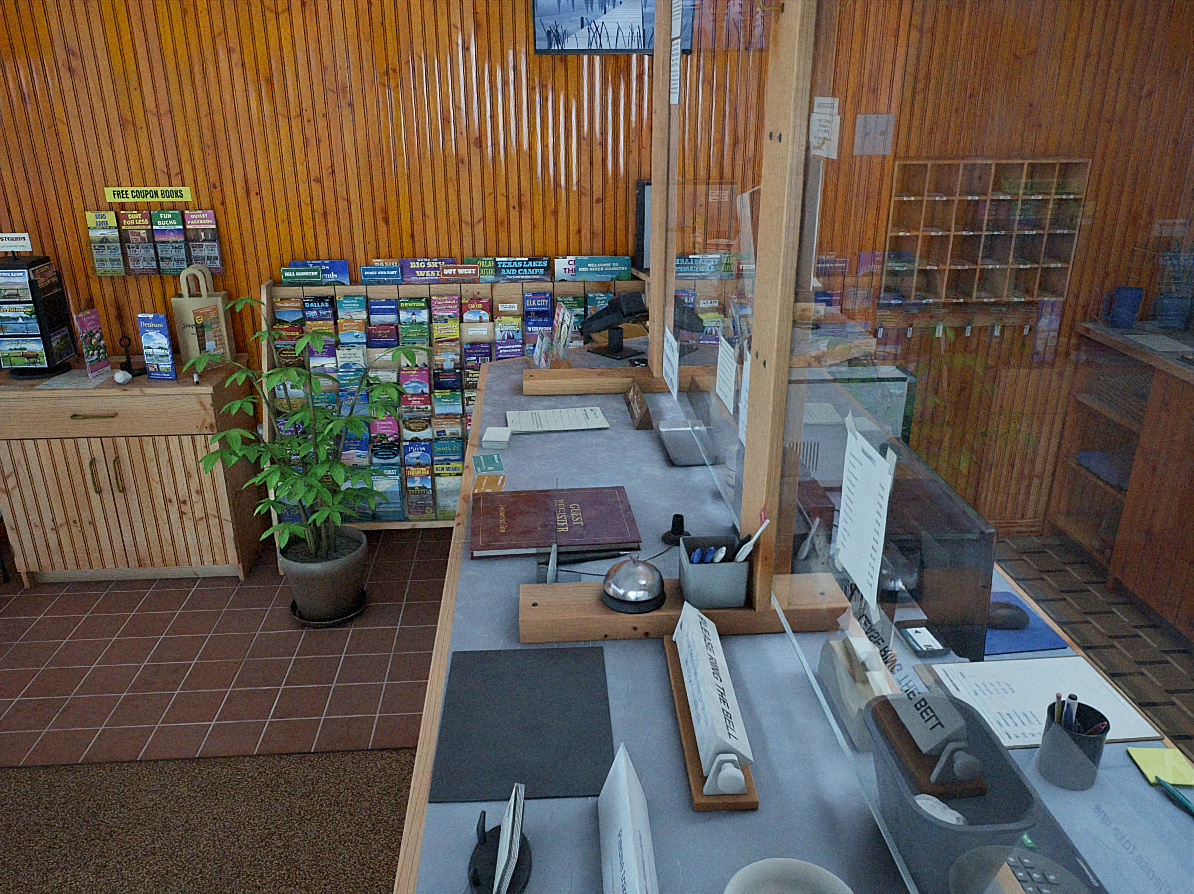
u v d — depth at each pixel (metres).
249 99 3.233
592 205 3.450
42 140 3.232
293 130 3.278
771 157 1.024
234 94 3.222
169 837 2.265
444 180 3.379
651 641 1.174
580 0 2.940
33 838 2.264
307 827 2.295
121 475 3.249
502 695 1.066
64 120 3.213
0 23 3.090
